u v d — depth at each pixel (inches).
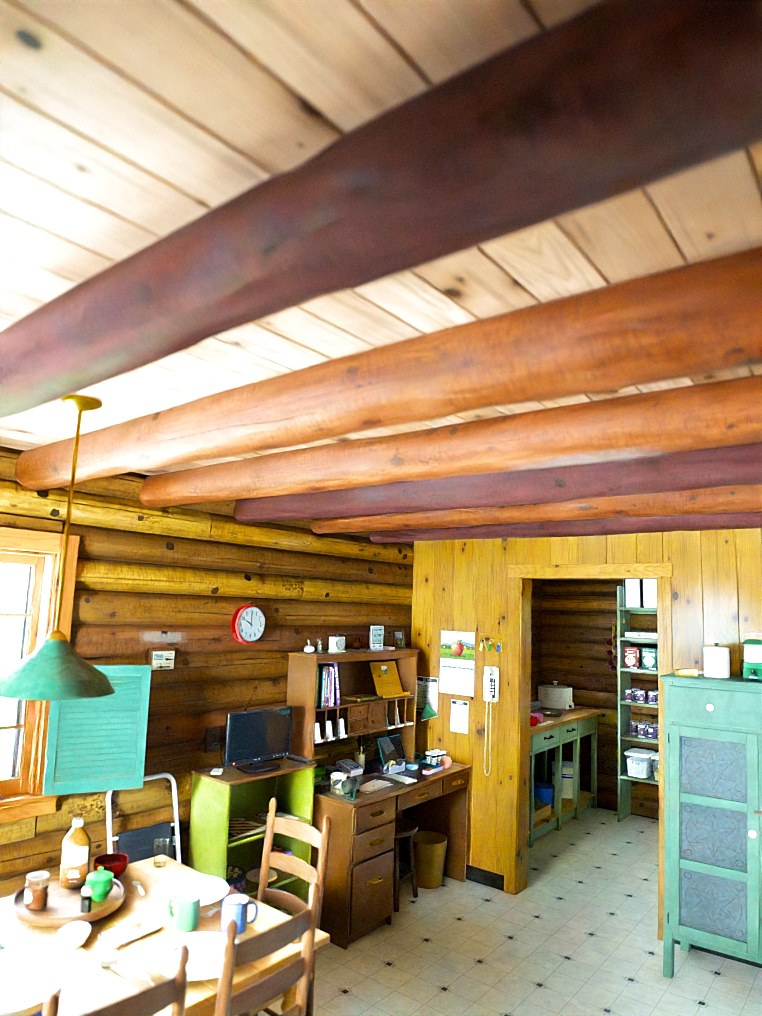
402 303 50.83
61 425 91.54
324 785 142.05
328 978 119.76
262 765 134.81
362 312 52.70
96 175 35.98
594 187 26.00
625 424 68.00
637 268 43.98
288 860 100.86
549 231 40.14
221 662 138.21
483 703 173.23
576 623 250.73
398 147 27.89
